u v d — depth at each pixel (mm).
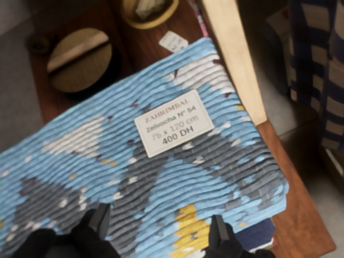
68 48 955
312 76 679
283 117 1343
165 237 353
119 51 969
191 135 377
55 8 1881
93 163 398
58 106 970
